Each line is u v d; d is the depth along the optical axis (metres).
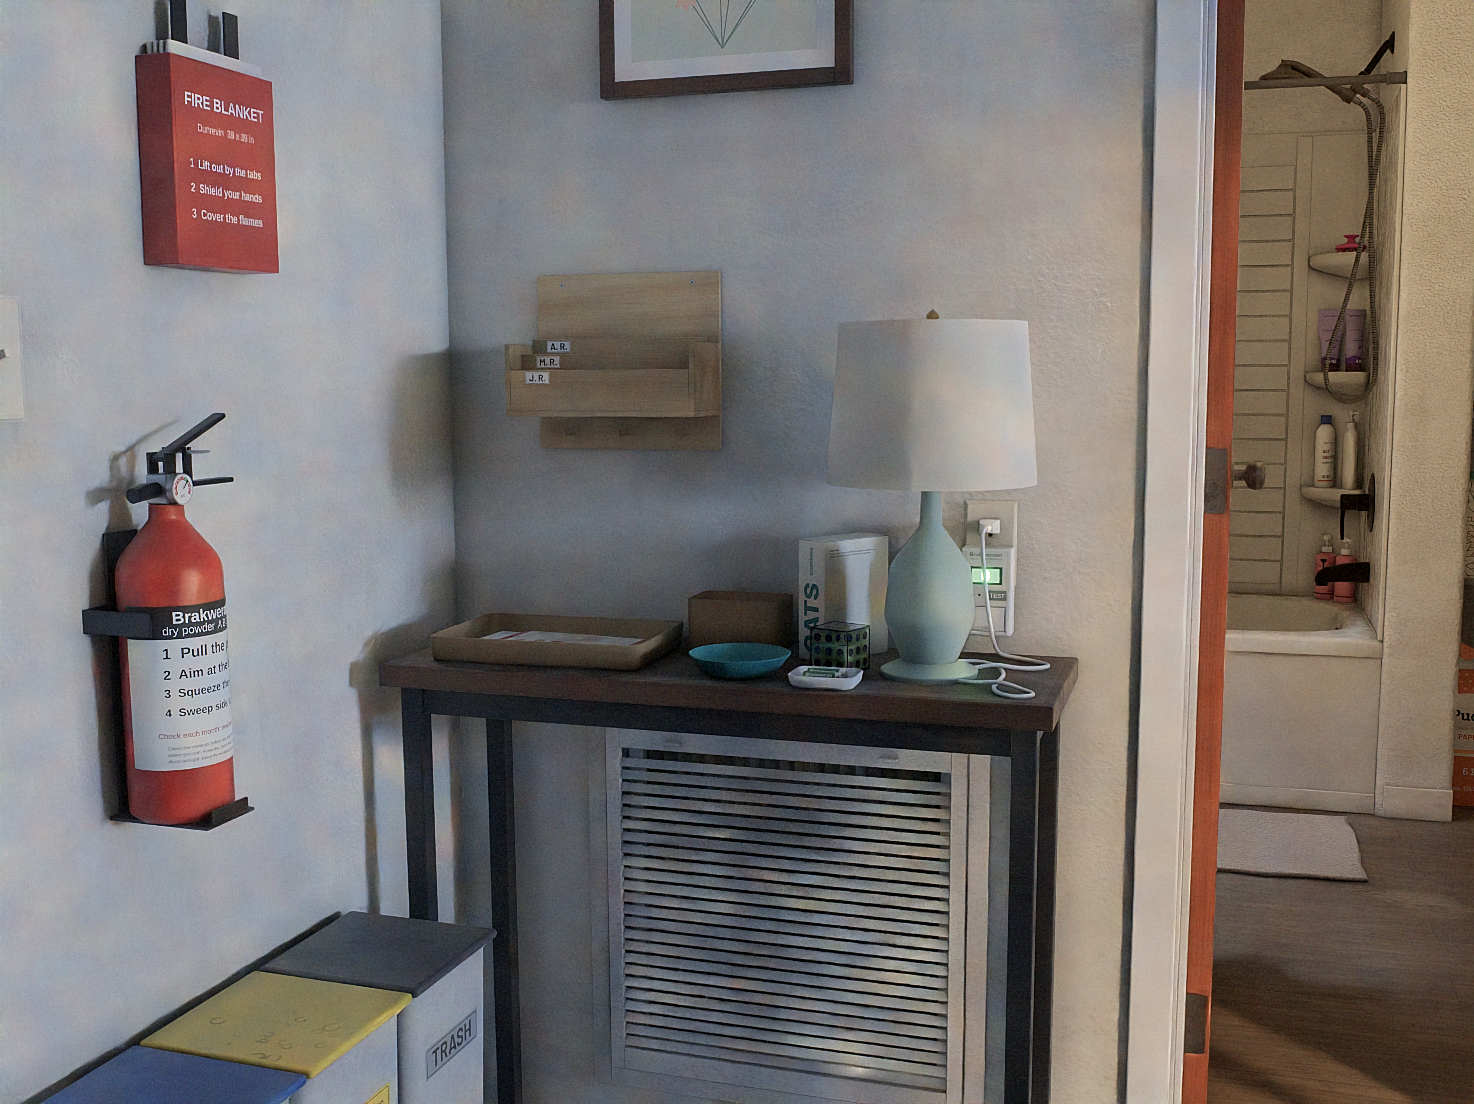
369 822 2.056
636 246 2.114
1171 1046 2.013
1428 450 3.782
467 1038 1.874
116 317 1.552
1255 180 4.551
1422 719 3.864
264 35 1.772
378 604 2.061
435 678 1.947
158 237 1.578
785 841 2.146
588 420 2.161
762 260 2.060
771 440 2.087
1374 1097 2.408
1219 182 1.980
